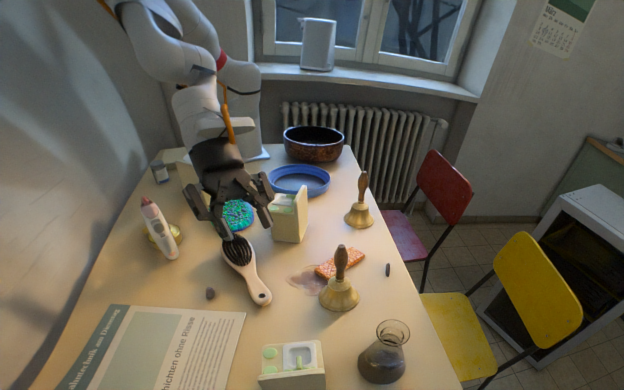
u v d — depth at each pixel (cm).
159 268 52.9
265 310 53.2
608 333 177.1
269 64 110.7
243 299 53.6
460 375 85.4
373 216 81.1
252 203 45.5
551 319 74.2
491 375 88.0
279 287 57.6
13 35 43.1
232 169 41.0
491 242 213.7
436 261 184.7
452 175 103.6
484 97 140.1
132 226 58.2
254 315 51.9
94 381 35.2
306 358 40.7
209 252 59.1
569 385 143.2
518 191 211.7
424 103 152.0
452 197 104.9
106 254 51.2
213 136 35.6
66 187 45.6
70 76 49.2
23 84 41.8
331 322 55.1
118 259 51.3
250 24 89.4
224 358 44.7
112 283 47.4
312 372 35.2
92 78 53.9
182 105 33.4
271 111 128.5
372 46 123.2
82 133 50.0
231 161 38.6
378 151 156.0
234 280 55.9
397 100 145.9
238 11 76.6
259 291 53.2
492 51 122.4
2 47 41.3
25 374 35.4
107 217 59.1
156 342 42.7
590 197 107.0
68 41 50.8
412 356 54.2
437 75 149.6
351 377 48.7
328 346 51.5
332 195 83.8
